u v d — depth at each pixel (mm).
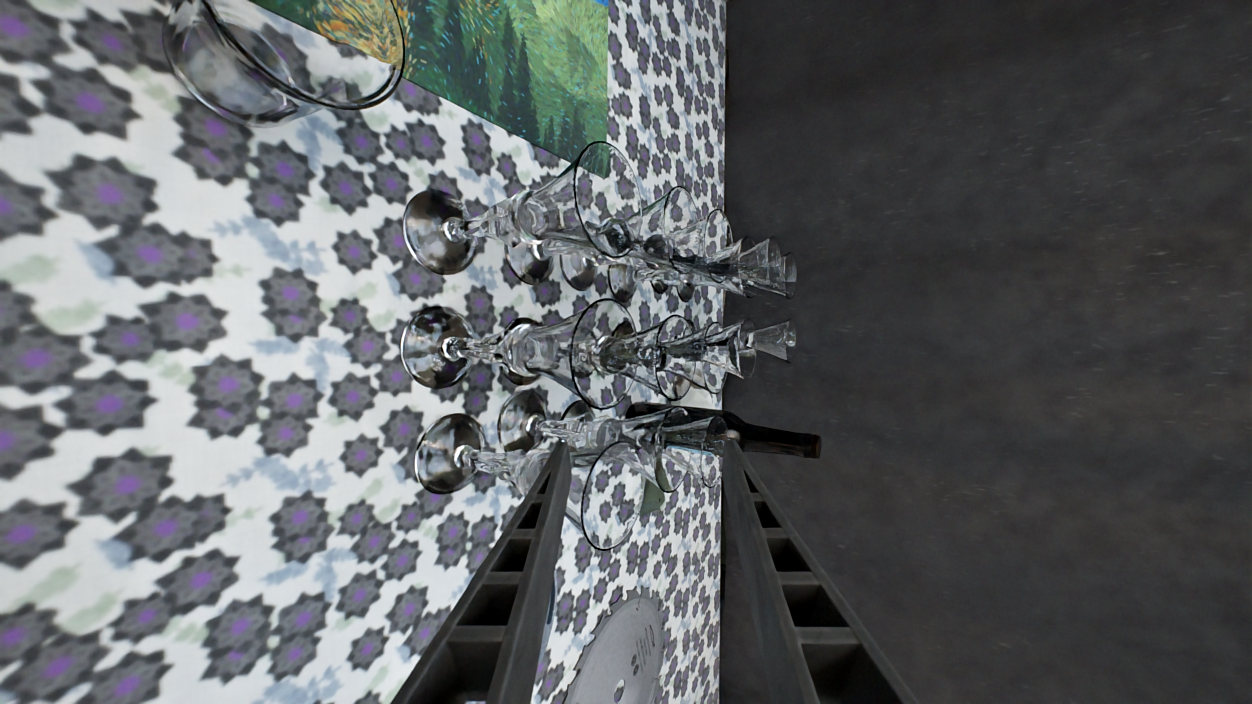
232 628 243
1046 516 616
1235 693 535
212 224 232
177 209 221
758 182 794
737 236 842
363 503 299
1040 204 607
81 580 198
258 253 248
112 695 207
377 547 308
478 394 375
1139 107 542
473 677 104
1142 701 576
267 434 254
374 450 304
